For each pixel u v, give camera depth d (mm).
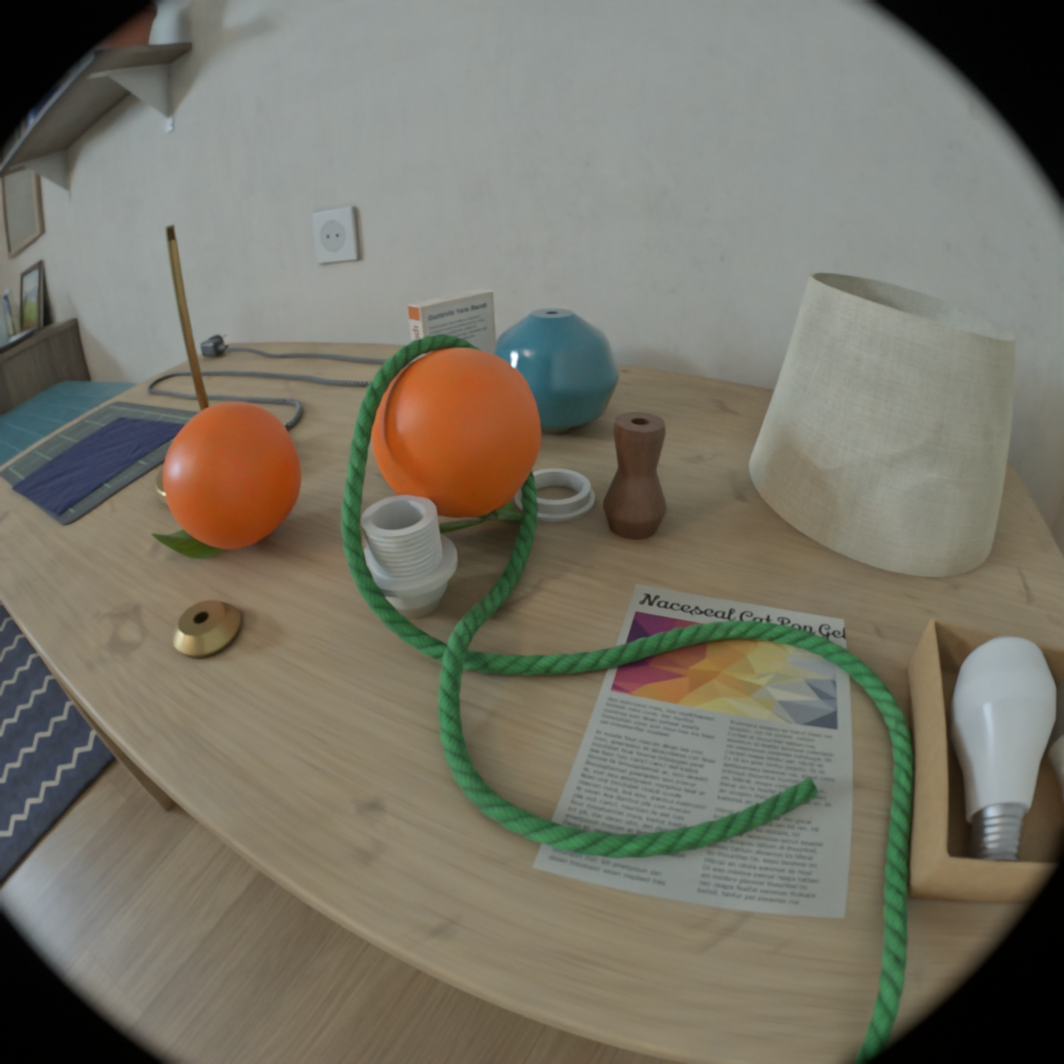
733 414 527
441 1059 557
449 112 574
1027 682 155
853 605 295
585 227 598
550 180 581
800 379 348
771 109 425
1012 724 151
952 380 258
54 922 619
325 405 594
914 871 146
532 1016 145
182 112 713
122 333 1139
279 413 588
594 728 244
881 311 273
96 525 414
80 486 477
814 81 382
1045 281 356
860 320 287
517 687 267
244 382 705
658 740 235
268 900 783
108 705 249
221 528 321
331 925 756
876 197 425
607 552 352
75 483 484
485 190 620
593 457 458
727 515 380
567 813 208
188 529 326
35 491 481
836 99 383
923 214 406
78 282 1140
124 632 300
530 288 672
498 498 312
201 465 305
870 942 136
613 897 175
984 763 156
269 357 795
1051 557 307
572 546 359
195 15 574
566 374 433
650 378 614
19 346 1067
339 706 259
